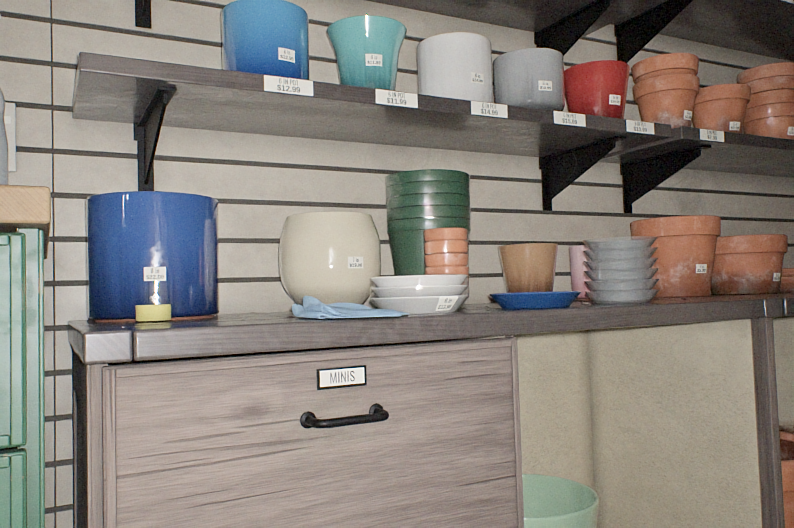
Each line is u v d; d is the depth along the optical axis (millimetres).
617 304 1161
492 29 1617
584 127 1362
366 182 1443
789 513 1441
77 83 998
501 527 985
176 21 1277
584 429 1664
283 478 840
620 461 1591
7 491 620
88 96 1056
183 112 1162
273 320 897
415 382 933
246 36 1113
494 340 995
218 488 804
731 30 1864
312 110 1173
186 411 791
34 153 1157
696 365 1405
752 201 2029
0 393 621
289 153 1367
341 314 856
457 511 953
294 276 1156
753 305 1233
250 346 805
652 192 1837
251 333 806
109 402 751
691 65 1586
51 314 1156
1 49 1142
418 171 1284
